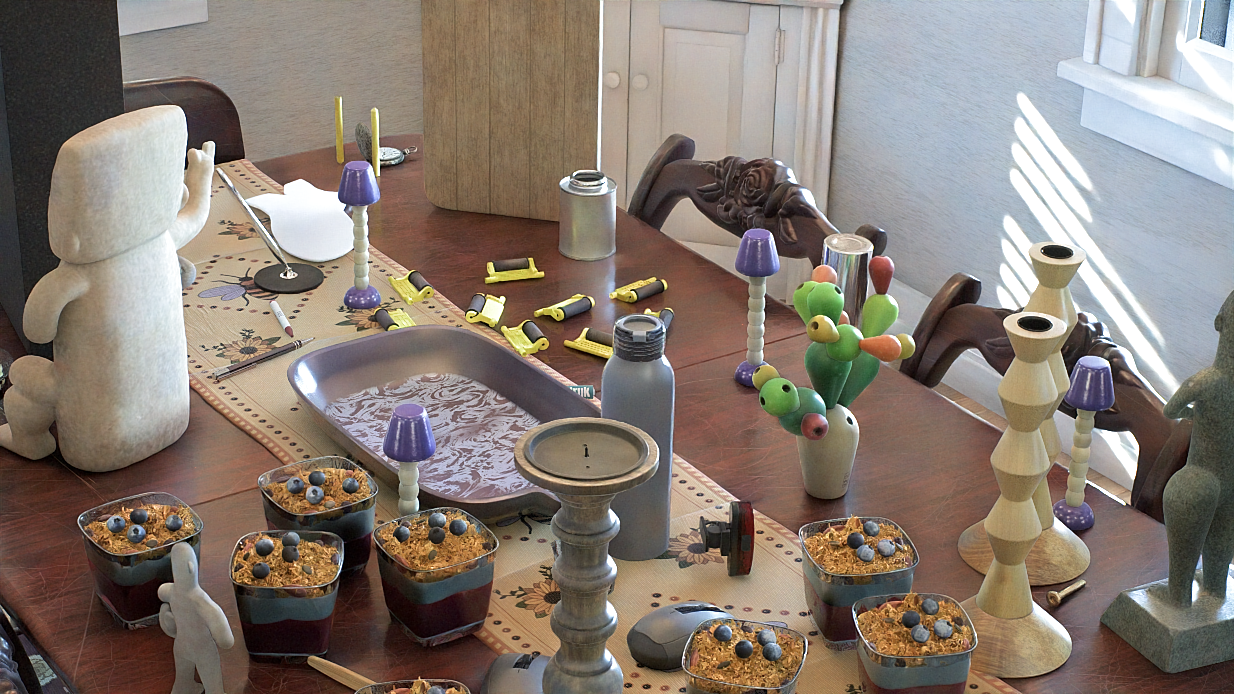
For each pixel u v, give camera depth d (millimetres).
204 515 2161
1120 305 3764
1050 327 1859
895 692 1836
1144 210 3669
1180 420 2261
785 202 2697
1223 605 1971
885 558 1961
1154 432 2263
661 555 2110
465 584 1946
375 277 2658
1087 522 2169
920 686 1835
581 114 2756
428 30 2757
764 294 2400
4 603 2030
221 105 2993
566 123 2765
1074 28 3708
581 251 2714
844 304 2360
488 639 1976
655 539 2094
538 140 2783
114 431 2211
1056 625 1990
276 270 2660
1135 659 1972
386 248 2739
